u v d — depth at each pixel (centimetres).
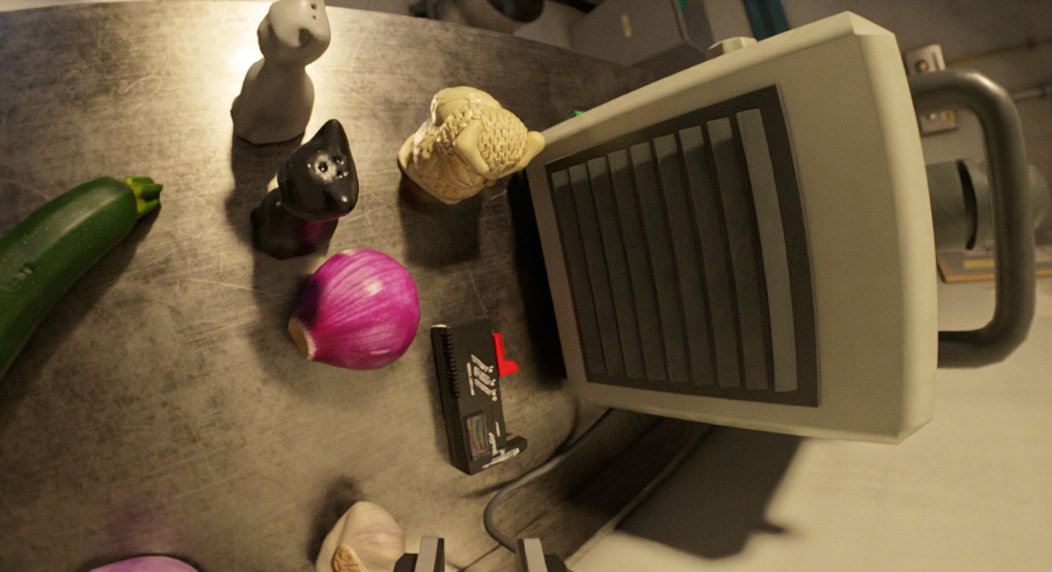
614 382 29.5
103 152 16.0
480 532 30.4
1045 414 23.8
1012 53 76.6
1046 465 19.1
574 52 41.4
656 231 24.1
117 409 16.1
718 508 32.0
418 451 27.6
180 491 17.7
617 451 42.0
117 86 16.3
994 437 25.2
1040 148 77.6
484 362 29.0
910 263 14.9
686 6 155.0
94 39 15.1
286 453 21.9
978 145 93.5
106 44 15.6
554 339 36.7
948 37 91.0
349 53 25.6
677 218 22.8
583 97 41.7
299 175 14.3
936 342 15.2
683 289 23.4
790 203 18.1
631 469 38.8
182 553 17.1
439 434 28.8
